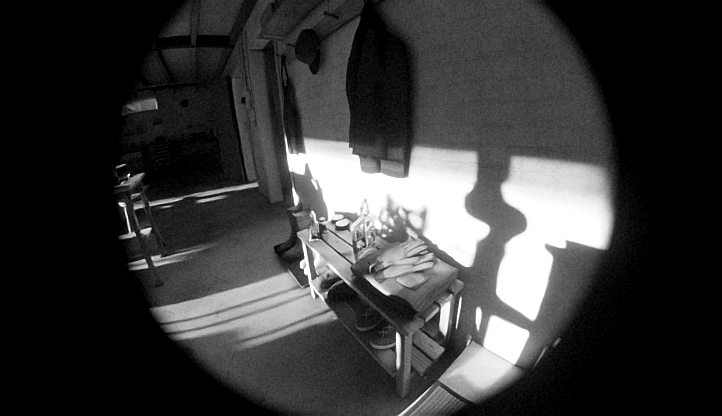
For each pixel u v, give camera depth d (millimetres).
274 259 1788
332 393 803
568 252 529
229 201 3273
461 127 718
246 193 3622
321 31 1203
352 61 923
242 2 2257
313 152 1659
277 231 2266
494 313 744
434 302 733
